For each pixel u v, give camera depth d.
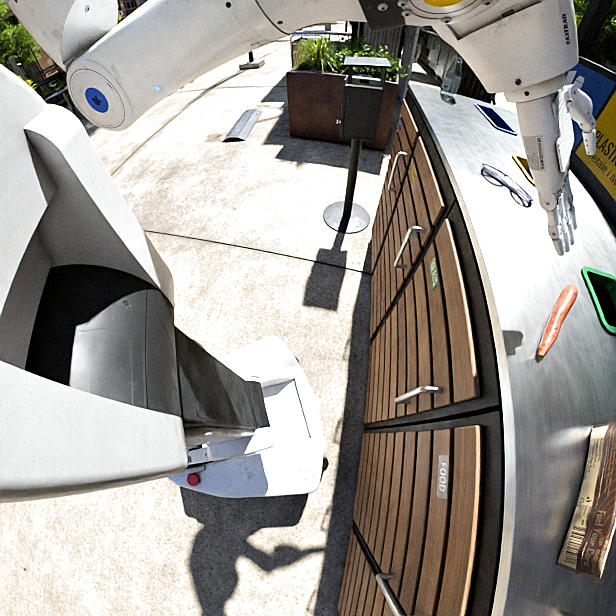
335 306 1.378
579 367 0.247
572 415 0.218
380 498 0.587
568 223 0.190
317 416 0.811
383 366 0.853
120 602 0.612
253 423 0.466
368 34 2.795
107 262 0.160
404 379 0.614
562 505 0.169
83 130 0.105
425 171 0.598
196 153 2.273
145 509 0.868
